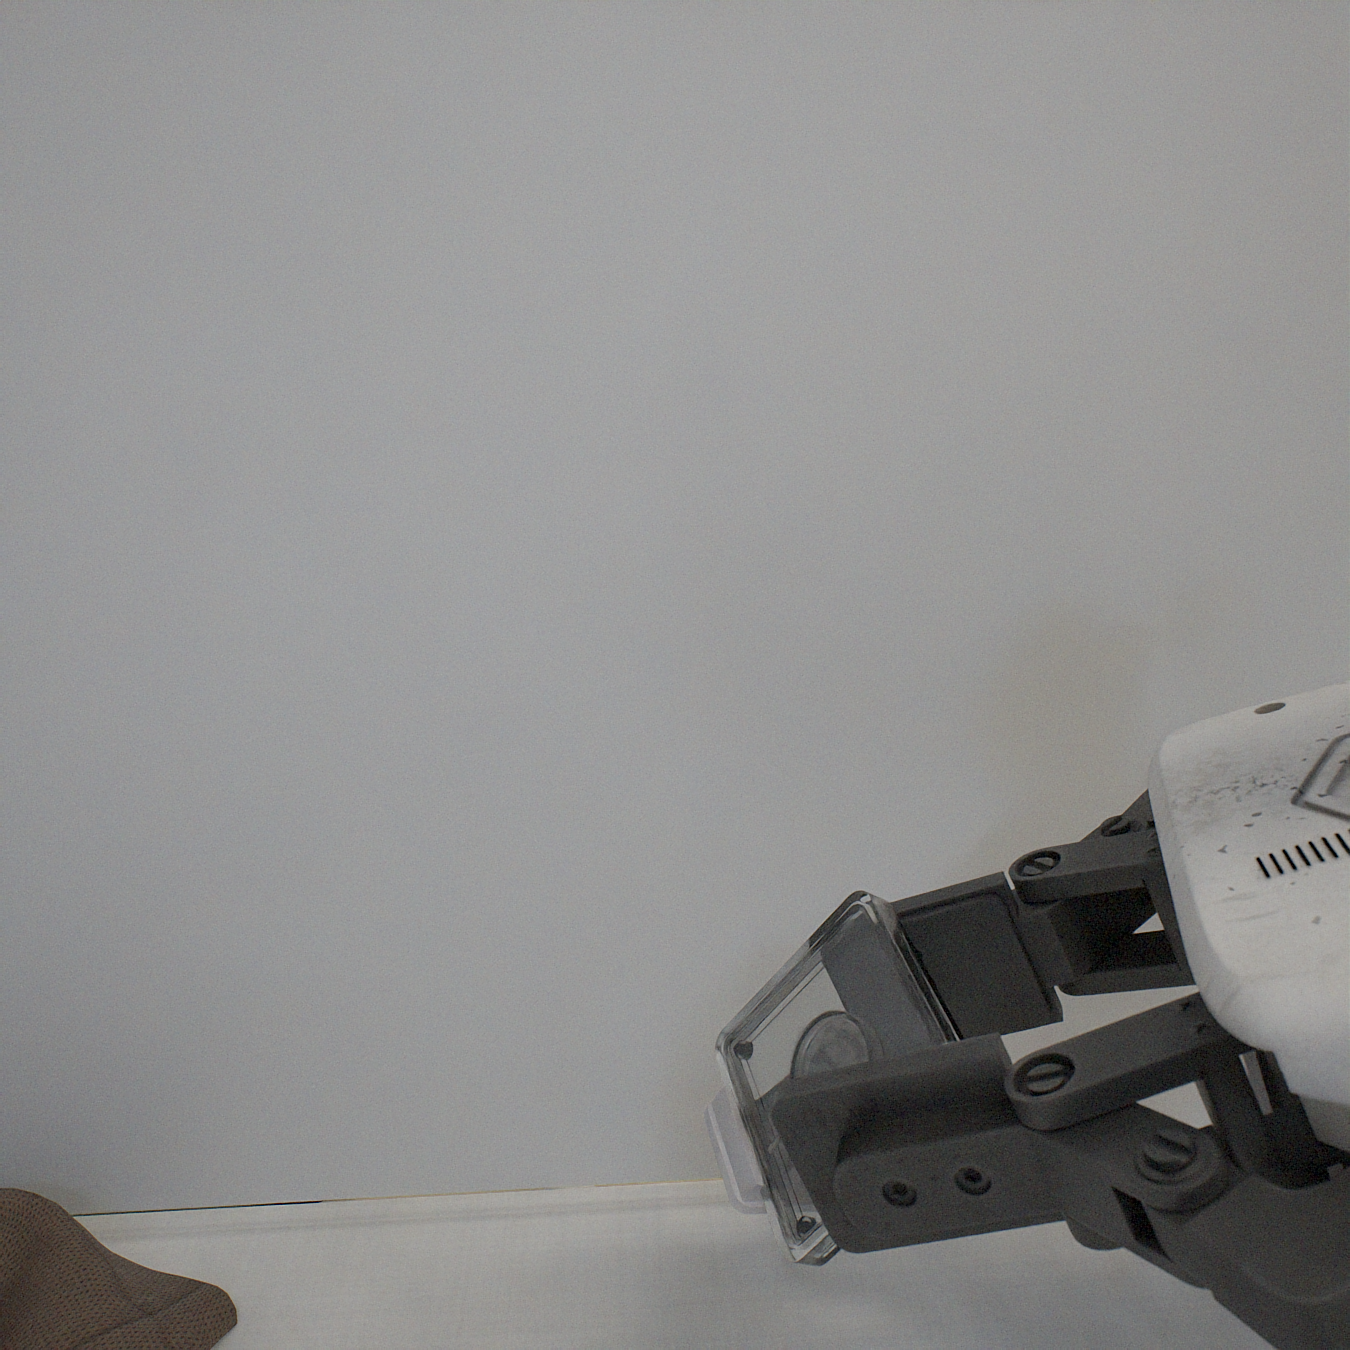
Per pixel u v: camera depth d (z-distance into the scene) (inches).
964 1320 11.54
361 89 10.09
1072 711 12.08
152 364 10.63
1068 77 10.37
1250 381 11.22
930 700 11.96
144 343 10.58
